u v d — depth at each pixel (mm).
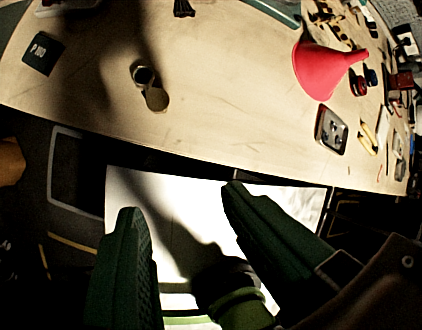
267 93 233
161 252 301
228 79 214
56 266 741
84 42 150
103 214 919
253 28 223
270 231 53
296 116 252
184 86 196
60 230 796
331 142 282
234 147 220
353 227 1896
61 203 810
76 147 854
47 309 554
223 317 222
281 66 240
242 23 217
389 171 432
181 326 316
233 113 218
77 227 851
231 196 81
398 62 538
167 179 303
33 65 112
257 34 226
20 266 537
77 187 857
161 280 300
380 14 395
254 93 226
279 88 240
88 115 161
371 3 375
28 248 637
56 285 703
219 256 342
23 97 121
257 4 210
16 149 614
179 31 190
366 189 356
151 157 881
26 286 501
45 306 555
